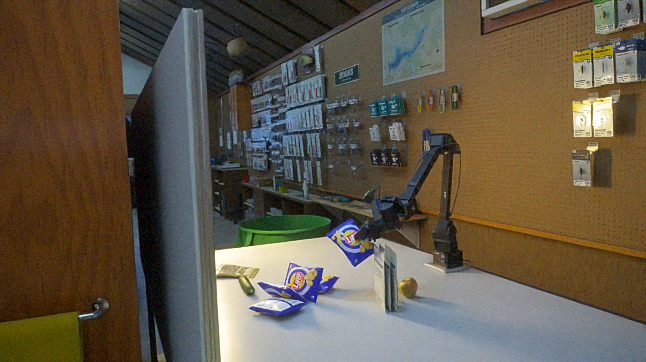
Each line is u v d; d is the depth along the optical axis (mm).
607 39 2026
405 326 1391
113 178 896
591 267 2197
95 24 866
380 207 1619
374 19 3862
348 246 1633
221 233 6818
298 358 1206
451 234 1945
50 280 863
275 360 1198
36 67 832
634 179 1957
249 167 8025
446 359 1172
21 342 786
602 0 1956
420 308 1535
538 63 2377
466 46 2865
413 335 1325
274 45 5742
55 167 855
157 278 1278
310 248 2463
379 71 3842
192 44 582
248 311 1559
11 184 828
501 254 2737
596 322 1363
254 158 7371
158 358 2336
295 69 5576
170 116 755
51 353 807
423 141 3266
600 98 1991
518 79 2506
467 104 2891
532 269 2529
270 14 4846
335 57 4599
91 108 873
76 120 864
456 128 3002
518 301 1566
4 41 809
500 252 2743
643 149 1914
